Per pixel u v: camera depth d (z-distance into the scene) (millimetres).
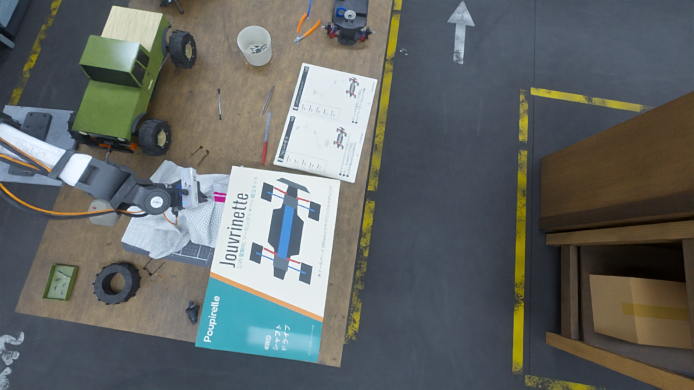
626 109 1837
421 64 1866
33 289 835
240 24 1037
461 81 1848
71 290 835
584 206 1401
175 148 935
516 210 1681
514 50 1906
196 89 980
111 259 858
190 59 963
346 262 874
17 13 1826
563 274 1509
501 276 1601
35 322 1491
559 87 1858
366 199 1671
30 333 1479
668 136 1091
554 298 1584
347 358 1494
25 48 1814
